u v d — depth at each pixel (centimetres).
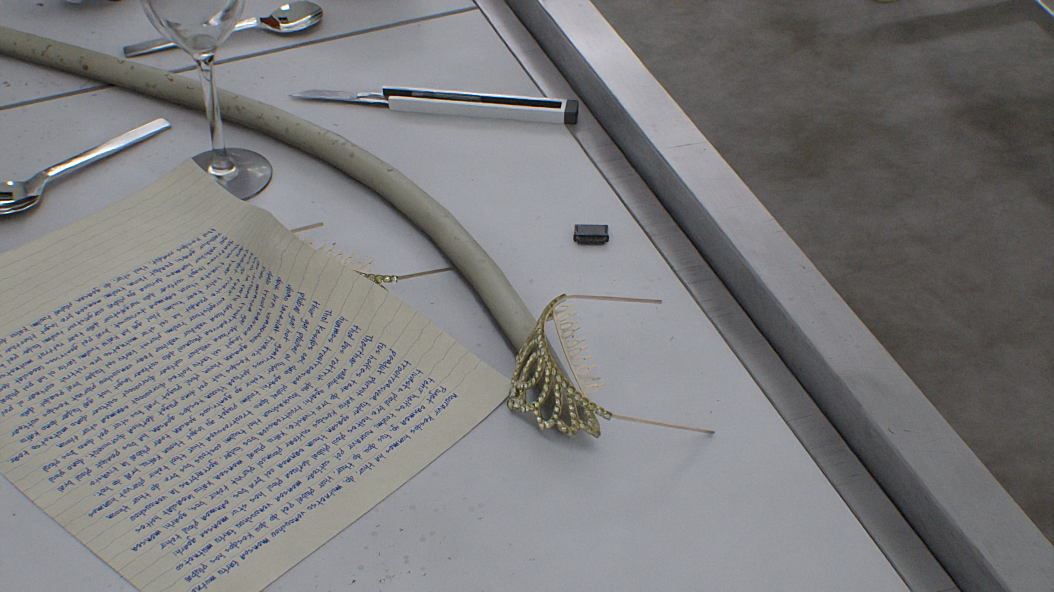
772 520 80.4
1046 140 230.2
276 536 80.0
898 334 200.1
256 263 92.2
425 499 81.8
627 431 85.1
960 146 229.5
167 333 91.5
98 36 115.4
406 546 79.5
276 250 89.7
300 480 82.8
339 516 81.0
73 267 96.0
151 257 96.6
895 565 78.2
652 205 99.8
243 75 111.4
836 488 82.1
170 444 84.9
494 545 79.4
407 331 88.8
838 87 241.2
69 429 85.9
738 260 91.7
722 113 236.6
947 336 199.7
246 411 86.7
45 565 79.0
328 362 89.0
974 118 234.6
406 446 84.5
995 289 206.2
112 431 85.7
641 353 89.6
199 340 91.0
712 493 81.8
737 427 85.2
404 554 79.1
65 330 91.8
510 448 84.4
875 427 81.2
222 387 88.1
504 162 103.3
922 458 79.1
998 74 243.0
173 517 81.1
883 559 78.4
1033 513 177.9
